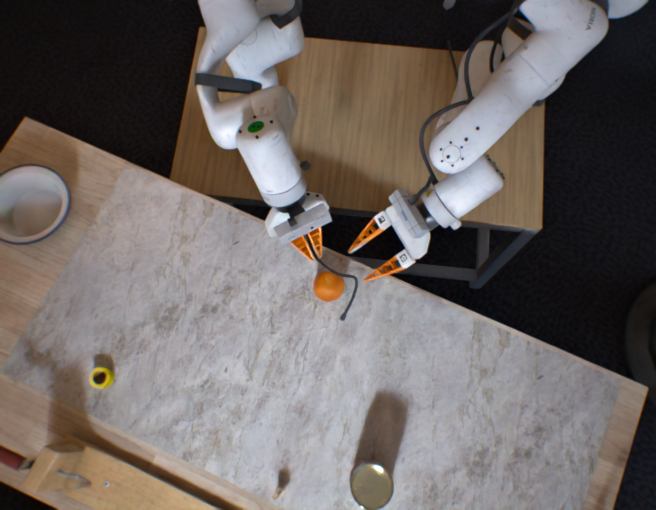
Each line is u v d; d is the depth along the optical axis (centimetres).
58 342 117.0
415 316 118.5
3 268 121.2
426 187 101.1
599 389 114.7
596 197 216.9
